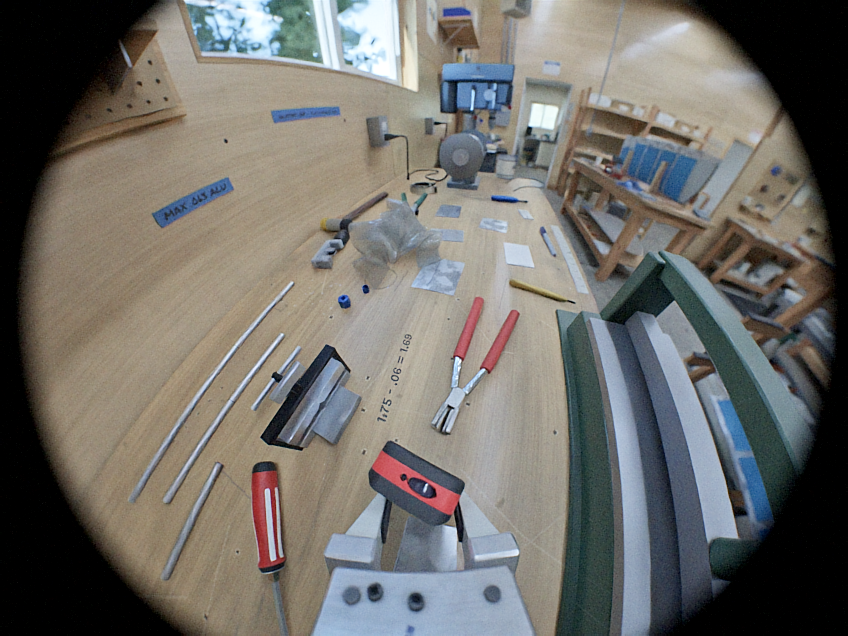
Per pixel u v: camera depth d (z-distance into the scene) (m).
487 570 0.051
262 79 0.253
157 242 0.199
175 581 0.073
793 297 0.393
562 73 2.273
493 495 0.159
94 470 0.110
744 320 0.430
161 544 0.091
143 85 0.103
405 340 0.285
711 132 1.640
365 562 0.056
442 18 0.767
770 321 0.374
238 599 0.081
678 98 1.757
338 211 0.617
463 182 0.743
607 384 0.166
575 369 0.231
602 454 0.141
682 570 0.053
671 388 0.127
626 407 0.148
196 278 0.271
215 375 0.234
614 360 0.182
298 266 0.419
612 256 1.507
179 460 0.155
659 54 1.465
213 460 0.164
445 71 0.807
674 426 0.111
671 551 0.067
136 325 0.186
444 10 0.747
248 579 0.095
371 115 0.613
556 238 0.485
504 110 2.975
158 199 0.185
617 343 0.196
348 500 0.157
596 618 0.061
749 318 0.411
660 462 0.111
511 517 0.144
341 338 0.289
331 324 0.307
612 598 0.063
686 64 1.361
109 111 0.090
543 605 0.089
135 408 0.182
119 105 0.091
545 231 0.480
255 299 0.351
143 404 0.194
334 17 0.372
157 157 0.164
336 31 0.407
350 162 0.599
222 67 0.184
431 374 0.251
